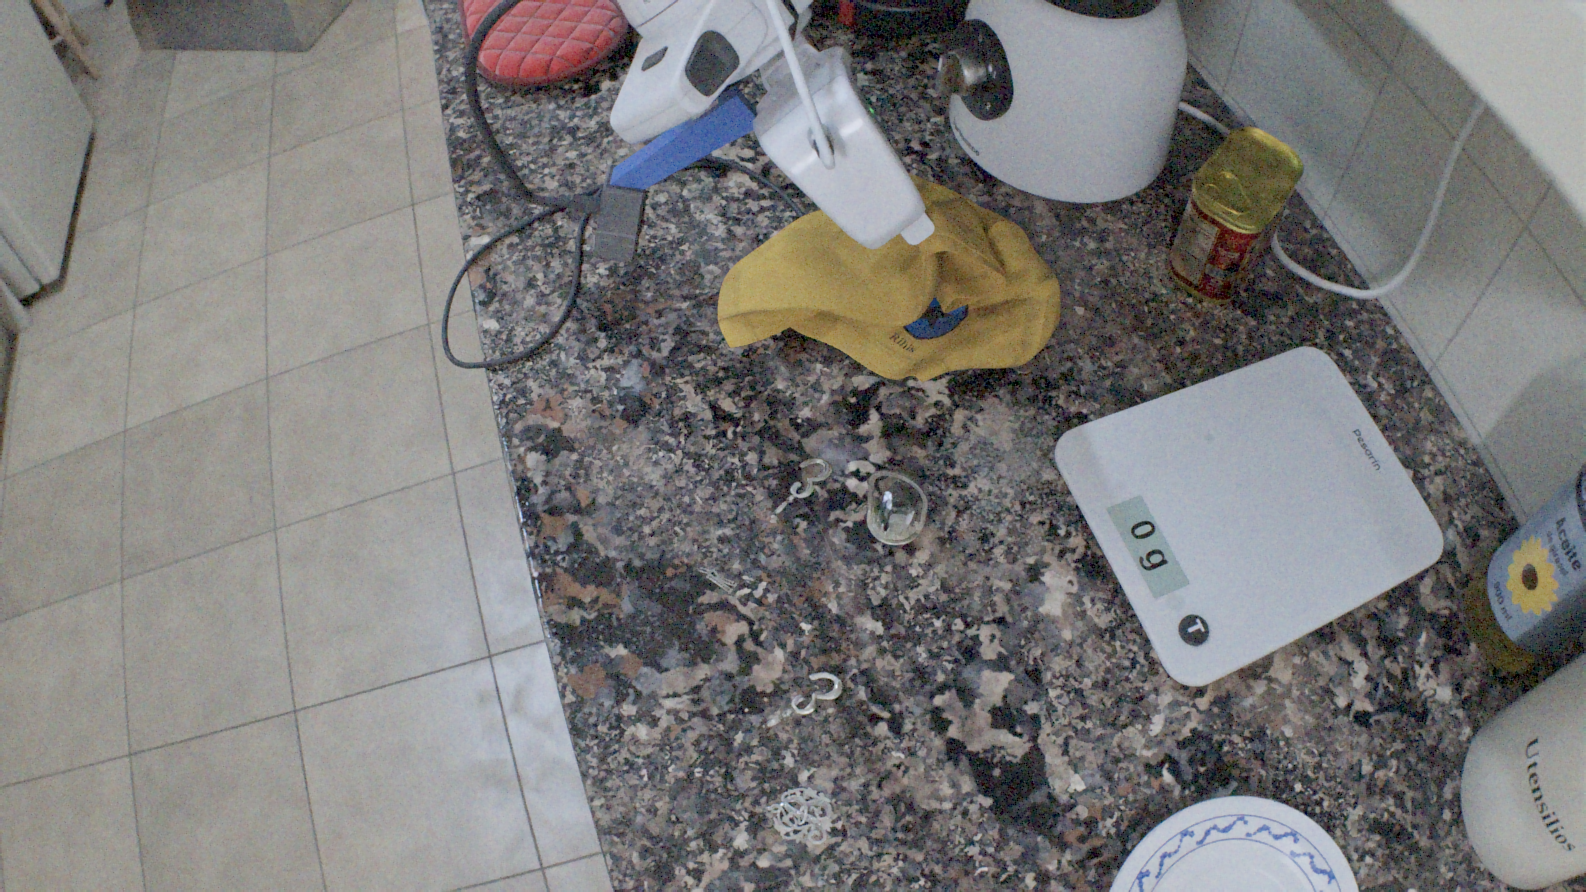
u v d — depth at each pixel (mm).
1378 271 676
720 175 741
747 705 546
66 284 1972
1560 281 497
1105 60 611
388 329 1839
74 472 1712
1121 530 569
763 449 624
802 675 554
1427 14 118
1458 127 544
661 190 736
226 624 1550
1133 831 502
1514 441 577
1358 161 657
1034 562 582
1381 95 606
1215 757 519
